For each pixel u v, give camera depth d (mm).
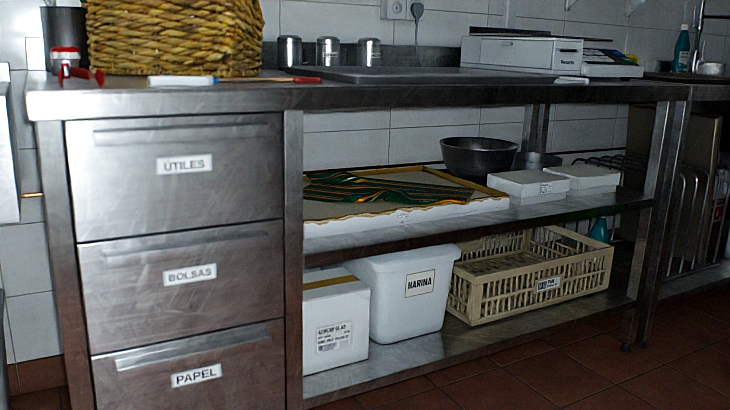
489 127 2218
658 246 1880
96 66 1242
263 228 1156
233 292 1158
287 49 1603
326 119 1868
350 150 1940
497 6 2095
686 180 2195
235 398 1221
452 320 1715
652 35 2568
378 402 1643
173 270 1083
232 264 1142
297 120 1135
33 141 1465
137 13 1193
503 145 2026
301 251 1212
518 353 1931
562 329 1725
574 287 1872
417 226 1434
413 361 1485
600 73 1698
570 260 1818
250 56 1283
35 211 1508
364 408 1615
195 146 1048
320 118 1857
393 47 1903
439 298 1607
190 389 1163
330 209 1444
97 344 1047
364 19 1846
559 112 2388
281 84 1128
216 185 1086
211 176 1077
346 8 1806
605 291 1951
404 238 1343
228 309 1162
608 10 2387
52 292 1579
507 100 1352
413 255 1514
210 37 1168
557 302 1852
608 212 1696
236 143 1085
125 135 951
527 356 1913
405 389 1710
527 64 1706
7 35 1378
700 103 2357
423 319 1601
